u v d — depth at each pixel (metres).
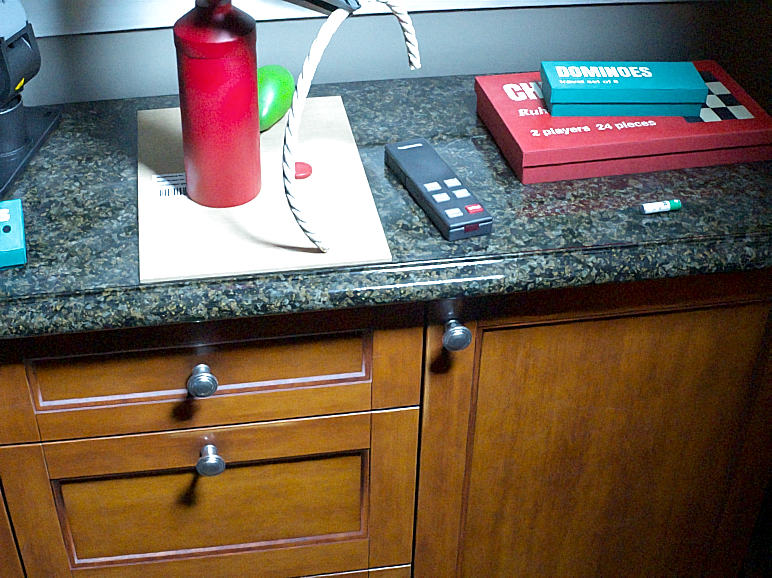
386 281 1.147
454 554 1.430
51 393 1.192
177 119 1.371
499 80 1.379
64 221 1.206
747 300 1.274
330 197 1.242
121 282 1.125
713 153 1.309
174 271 1.133
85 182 1.267
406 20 1.136
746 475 1.443
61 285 1.119
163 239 1.176
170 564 1.358
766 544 1.913
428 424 1.295
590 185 1.279
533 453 1.361
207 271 1.134
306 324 1.187
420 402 1.290
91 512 1.299
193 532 1.344
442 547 1.419
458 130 1.369
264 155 1.308
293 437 1.273
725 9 1.489
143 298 1.116
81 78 1.397
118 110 1.397
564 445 1.363
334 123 1.368
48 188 1.257
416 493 1.368
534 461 1.369
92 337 1.152
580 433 1.356
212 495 1.314
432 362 1.244
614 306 1.243
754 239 1.212
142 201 1.230
